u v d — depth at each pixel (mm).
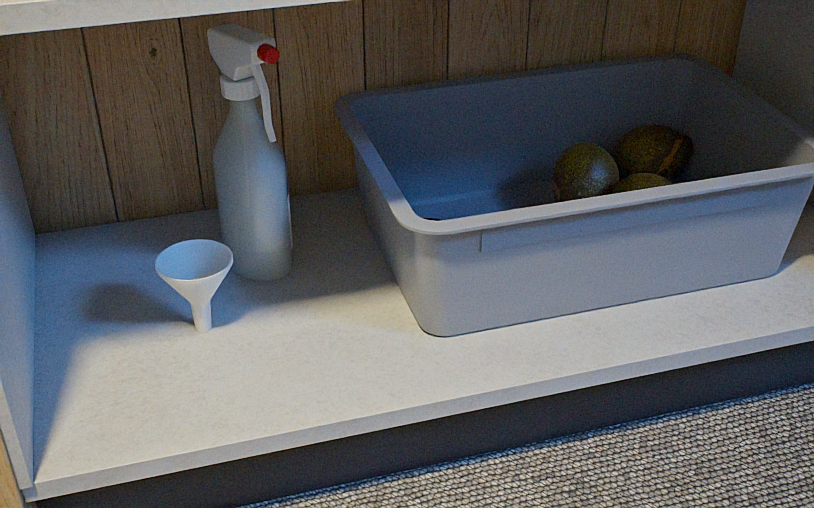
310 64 1089
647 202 910
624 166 1136
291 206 1153
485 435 973
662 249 955
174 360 922
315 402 873
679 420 1027
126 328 962
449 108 1106
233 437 837
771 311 982
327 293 1009
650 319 972
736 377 1035
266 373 906
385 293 1009
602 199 888
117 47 1019
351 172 1177
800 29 1118
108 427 848
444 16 1103
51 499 861
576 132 1167
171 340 946
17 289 893
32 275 1017
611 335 951
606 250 934
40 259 1062
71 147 1062
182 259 942
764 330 957
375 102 1077
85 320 973
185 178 1120
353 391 885
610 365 914
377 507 930
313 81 1101
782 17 1145
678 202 921
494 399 893
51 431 844
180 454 822
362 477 956
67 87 1026
